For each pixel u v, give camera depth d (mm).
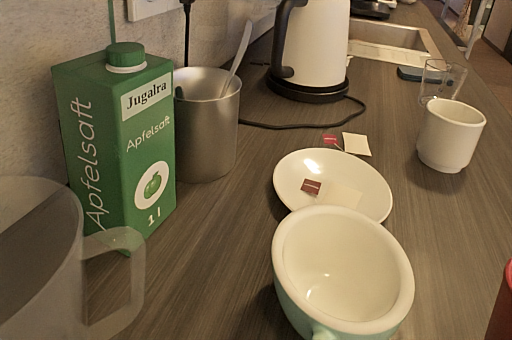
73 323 262
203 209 377
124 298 281
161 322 267
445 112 515
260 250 334
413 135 567
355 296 290
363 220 299
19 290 281
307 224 304
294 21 629
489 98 743
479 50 4438
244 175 437
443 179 464
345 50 660
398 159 499
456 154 459
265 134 532
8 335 252
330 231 311
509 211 418
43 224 341
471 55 4185
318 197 403
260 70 781
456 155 460
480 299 309
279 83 674
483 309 300
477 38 5069
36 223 342
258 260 324
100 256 314
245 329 267
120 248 315
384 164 485
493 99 740
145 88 282
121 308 274
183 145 394
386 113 634
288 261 288
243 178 432
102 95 257
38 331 256
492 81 3377
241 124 554
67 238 329
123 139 271
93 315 268
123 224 301
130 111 272
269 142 512
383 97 700
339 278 303
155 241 334
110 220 307
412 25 1385
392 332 223
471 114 491
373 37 1363
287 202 377
